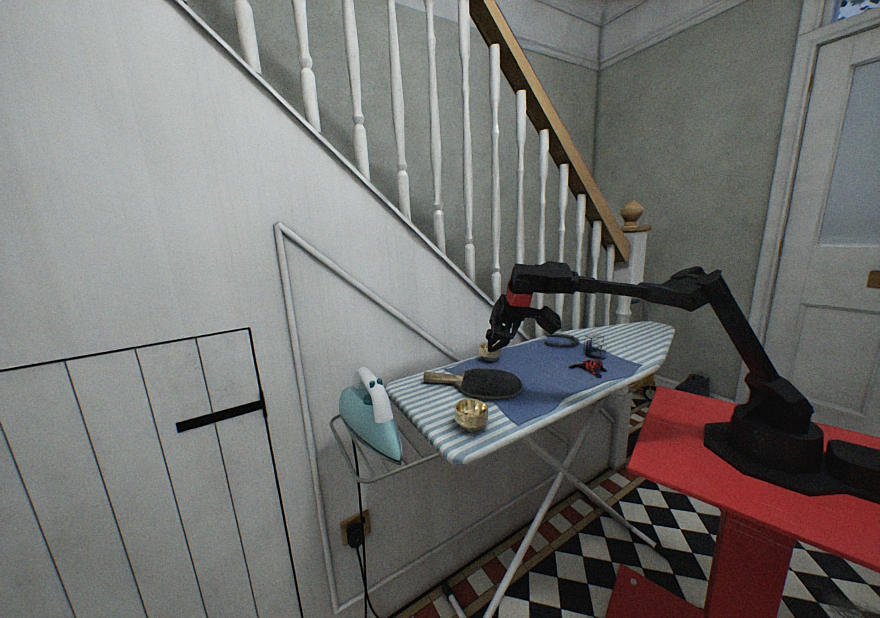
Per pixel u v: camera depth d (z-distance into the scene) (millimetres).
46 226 549
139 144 590
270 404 780
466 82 915
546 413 706
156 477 691
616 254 1438
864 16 1392
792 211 1673
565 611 1069
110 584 681
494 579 1178
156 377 662
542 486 1393
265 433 789
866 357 1548
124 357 632
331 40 1494
